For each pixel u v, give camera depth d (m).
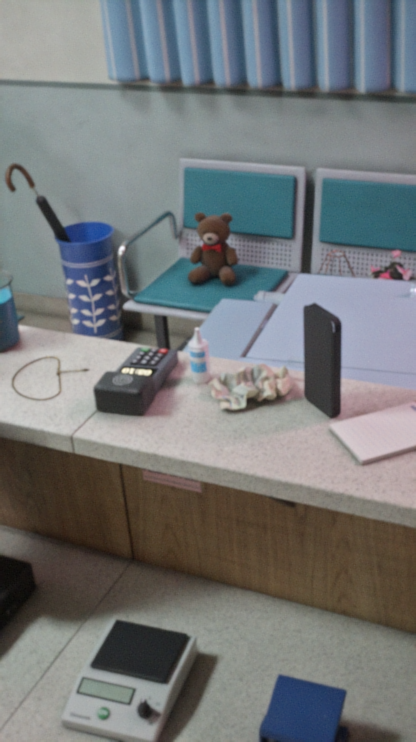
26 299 4.418
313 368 1.496
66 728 1.446
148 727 1.406
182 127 3.664
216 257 3.486
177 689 1.469
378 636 1.562
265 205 3.566
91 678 1.475
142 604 1.664
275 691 1.388
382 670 1.500
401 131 3.314
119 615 1.645
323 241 3.511
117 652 1.504
